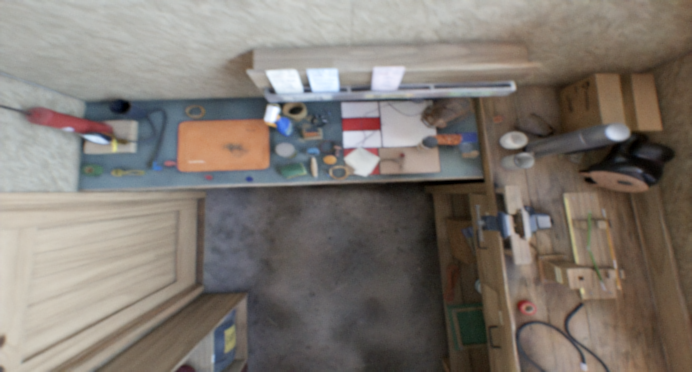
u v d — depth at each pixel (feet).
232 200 5.880
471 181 5.987
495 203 2.995
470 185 3.719
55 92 2.935
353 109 3.277
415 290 5.631
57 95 2.954
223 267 5.667
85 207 3.347
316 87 2.230
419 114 3.274
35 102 2.738
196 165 3.142
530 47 2.333
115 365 3.276
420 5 1.752
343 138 3.221
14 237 2.622
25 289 2.686
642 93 2.684
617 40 2.265
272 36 2.043
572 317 2.823
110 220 3.778
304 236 5.777
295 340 5.466
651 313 2.836
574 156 3.064
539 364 2.751
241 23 1.876
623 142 2.639
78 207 3.260
